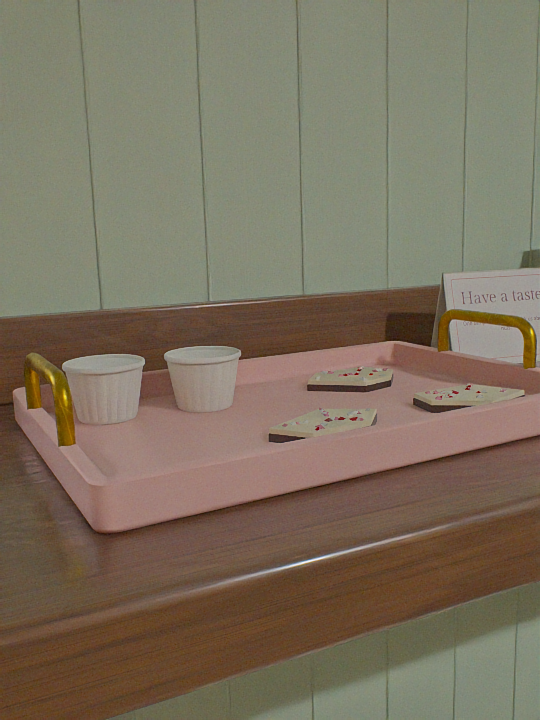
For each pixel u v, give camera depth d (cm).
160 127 52.5
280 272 58.6
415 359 53.8
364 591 25.6
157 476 26.9
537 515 28.9
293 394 46.0
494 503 28.5
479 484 30.6
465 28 62.8
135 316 51.0
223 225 55.8
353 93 59.0
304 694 66.5
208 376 41.3
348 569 25.2
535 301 58.1
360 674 69.1
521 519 28.6
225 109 54.4
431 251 64.9
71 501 30.2
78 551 25.3
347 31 57.9
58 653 21.0
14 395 41.8
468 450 34.8
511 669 78.4
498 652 77.1
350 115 59.2
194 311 52.9
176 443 36.0
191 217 54.6
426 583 26.9
